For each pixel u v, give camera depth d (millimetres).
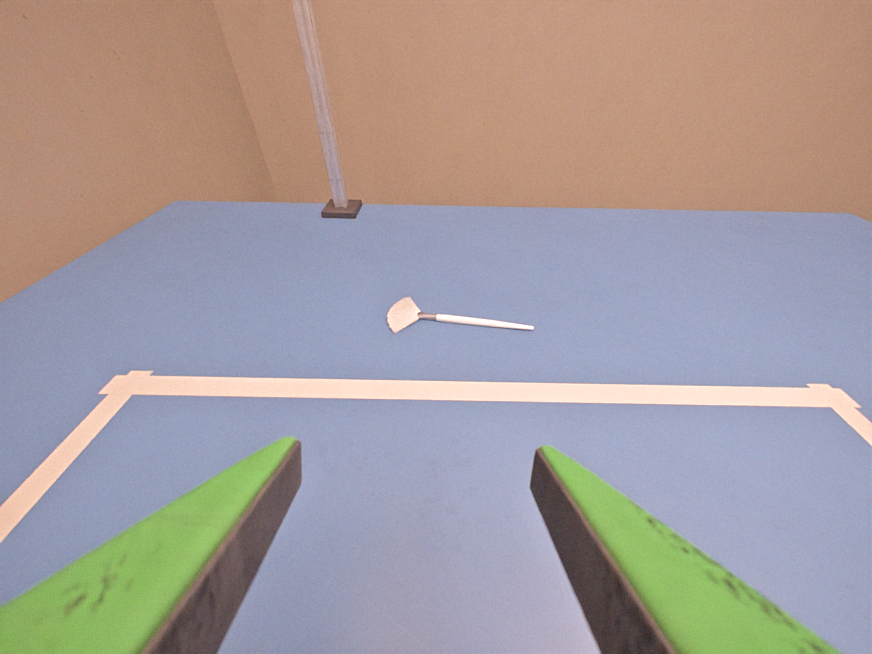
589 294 390
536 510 208
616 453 238
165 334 325
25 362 295
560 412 264
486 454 236
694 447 242
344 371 293
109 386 275
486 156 998
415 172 1032
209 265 426
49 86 455
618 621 56
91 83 509
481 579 181
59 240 470
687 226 544
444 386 281
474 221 545
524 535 197
